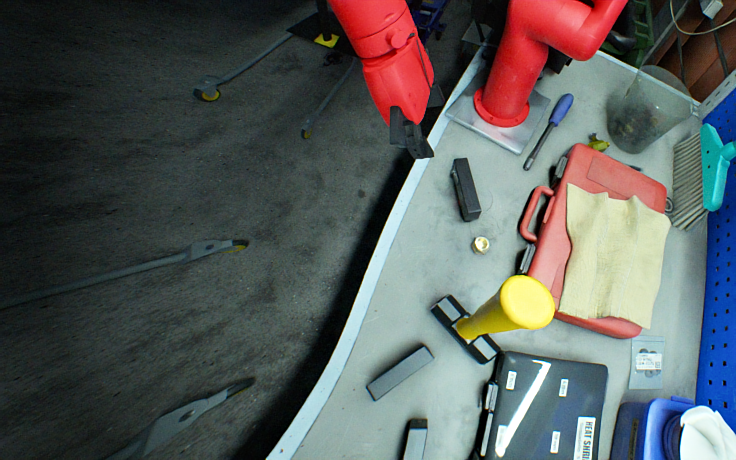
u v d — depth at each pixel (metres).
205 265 1.071
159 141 1.224
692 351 0.647
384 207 1.449
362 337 0.463
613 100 0.945
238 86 1.431
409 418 0.428
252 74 1.487
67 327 0.969
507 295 0.225
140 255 1.053
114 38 1.386
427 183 0.646
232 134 1.313
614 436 0.503
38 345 0.953
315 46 1.712
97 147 1.175
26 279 1.002
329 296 1.162
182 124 1.276
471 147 0.719
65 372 0.938
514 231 0.661
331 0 0.270
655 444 0.424
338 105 1.595
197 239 1.100
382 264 0.539
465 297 0.565
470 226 0.635
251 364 0.987
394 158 1.581
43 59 1.286
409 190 0.625
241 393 0.958
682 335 0.661
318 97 1.570
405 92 0.370
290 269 1.149
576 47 0.548
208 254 1.087
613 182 0.722
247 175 1.253
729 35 1.109
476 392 0.482
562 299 0.555
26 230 1.048
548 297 0.234
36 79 1.248
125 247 1.057
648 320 0.586
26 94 1.219
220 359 0.979
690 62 1.376
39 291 0.945
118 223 1.082
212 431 0.924
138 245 1.064
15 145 1.142
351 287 1.218
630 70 1.048
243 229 1.154
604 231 0.623
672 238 0.782
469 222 0.638
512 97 0.695
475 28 1.952
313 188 1.348
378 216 1.418
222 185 1.204
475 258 0.608
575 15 0.527
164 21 1.487
